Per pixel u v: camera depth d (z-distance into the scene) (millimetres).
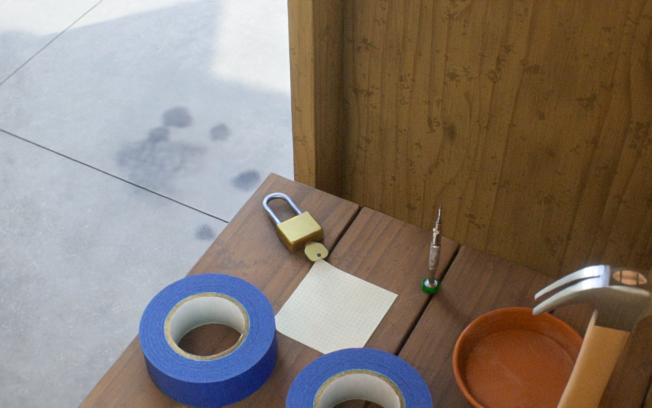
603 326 632
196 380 880
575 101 1143
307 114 1270
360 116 1352
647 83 1070
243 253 1057
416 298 1011
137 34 2848
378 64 1265
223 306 961
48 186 2377
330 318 991
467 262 1047
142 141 2496
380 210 1473
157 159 2446
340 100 1334
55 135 2518
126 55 2772
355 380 894
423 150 1336
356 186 1462
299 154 1336
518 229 1349
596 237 1281
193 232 2263
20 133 2526
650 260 1258
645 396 943
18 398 1924
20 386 1945
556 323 954
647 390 950
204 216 2300
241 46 2796
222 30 2856
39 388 1943
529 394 913
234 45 2800
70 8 2962
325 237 1074
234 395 907
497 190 1317
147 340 913
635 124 1119
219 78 2686
